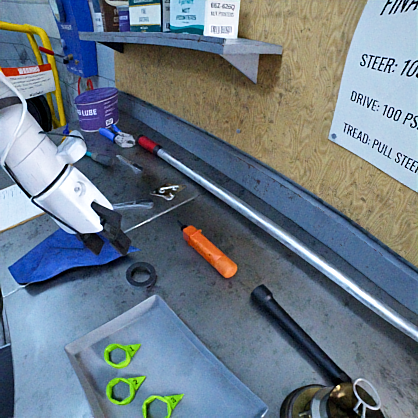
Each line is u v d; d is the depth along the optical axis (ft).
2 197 2.206
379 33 1.057
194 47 1.378
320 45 1.301
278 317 1.443
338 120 1.466
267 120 1.935
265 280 1.723
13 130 0.834
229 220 2.130
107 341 1.328
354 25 1.119
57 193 1.052
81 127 3.290
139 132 3.229
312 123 1.642
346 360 1.264
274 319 1.506
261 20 1.502
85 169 2.601
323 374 1.213
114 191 2.343
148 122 3.324
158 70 2.704
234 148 2.471
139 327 1.423
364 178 1.497
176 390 1.150
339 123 1.470
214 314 1.530
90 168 2.614
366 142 1.374
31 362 1.171
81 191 1.159
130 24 1.975
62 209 1.130
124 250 1.400
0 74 0.860
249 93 1.941
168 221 2.094
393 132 1.204
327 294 1.631
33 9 6.332
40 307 1.428
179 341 1.377
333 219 1.805
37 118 6.976
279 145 1.957
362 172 1.492
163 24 1.723
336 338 1.380
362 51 1.138
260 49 1.393
